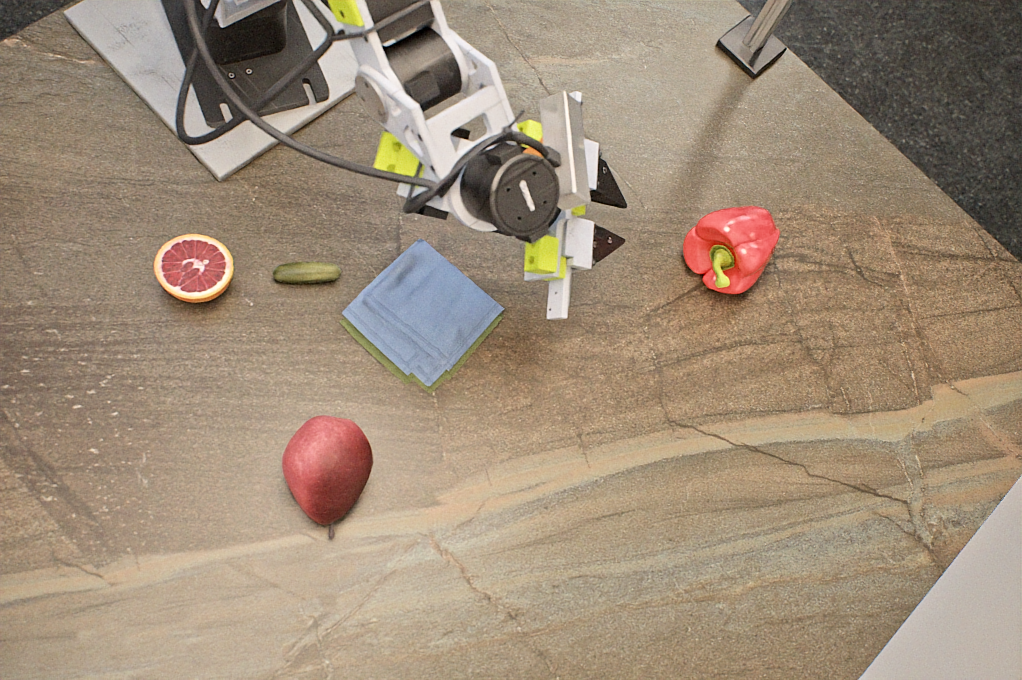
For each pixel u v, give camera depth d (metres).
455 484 0.987
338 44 1.126
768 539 1.022
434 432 1.001
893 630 1.012
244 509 0.944
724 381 1.076
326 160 0.793
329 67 1.114
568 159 0.822
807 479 1.053
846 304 1.136
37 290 0.982
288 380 0.994
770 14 1.174
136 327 0.986
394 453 0.987
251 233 1.041
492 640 0.941
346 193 1.076
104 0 1.094
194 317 1.000
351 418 0.992
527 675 0.935
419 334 1.025
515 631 0.947
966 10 2.366
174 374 0.977
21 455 0.926
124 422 0.952
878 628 1.010
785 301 1.123
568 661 0.946
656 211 1.135
